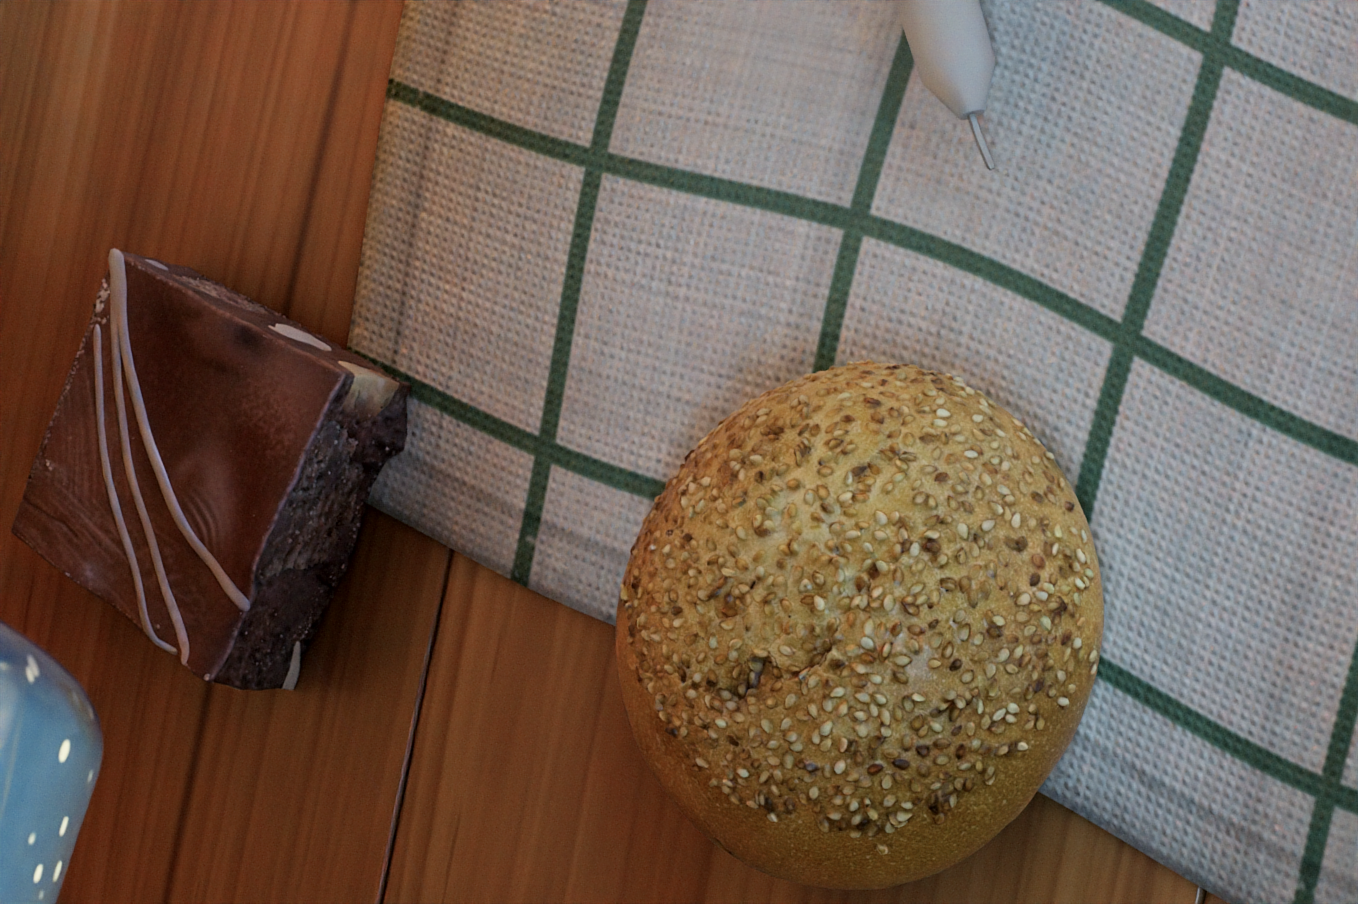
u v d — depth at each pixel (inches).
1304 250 15.73
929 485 15.26
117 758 19.03
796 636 15.30
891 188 16.86
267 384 17.62
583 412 17.63
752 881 16.92
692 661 15.66
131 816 18.94
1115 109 16.29
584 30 17.86
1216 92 16.03
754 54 17.33
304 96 18.80
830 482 15.36
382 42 18.56
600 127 17.75
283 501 17.47
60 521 18.26
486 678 17.83
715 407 17.25
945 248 16.68
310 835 18.30
